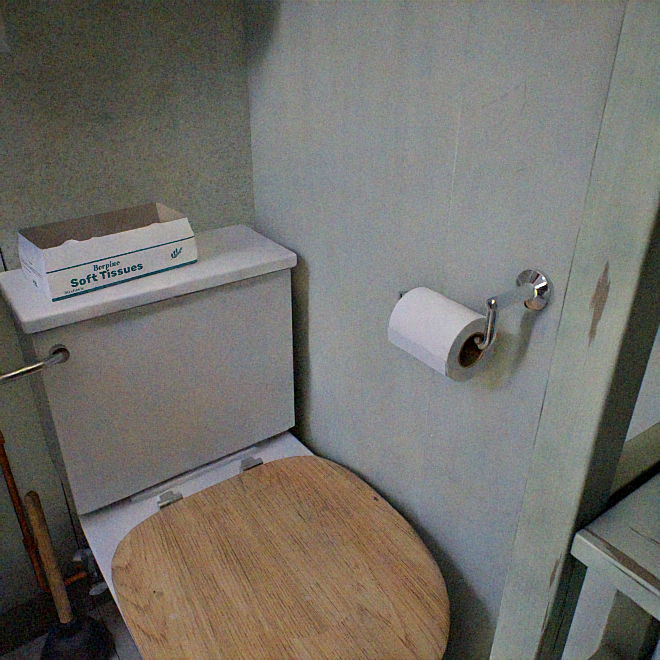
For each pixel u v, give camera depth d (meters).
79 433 0.920
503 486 0.809
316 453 1.237
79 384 0.889
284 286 1.038
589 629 0.753
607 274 0.322
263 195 1.125
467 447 0.847
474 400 0.809
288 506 0.961
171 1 0.941
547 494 0.400
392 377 0.948
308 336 1.131
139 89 0.963
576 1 0.554
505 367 0.747
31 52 0.861
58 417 0.890
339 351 1.056
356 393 1.048
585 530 0.395
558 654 0.478
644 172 0.291
